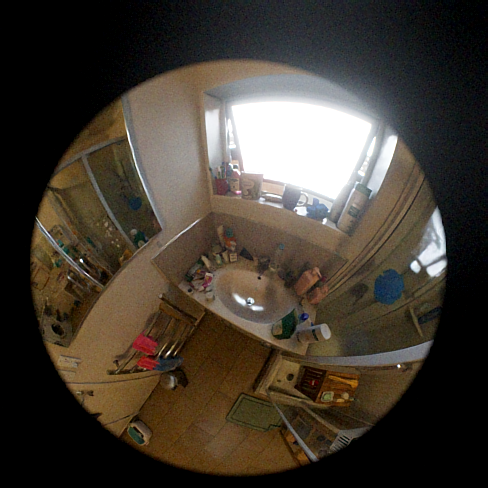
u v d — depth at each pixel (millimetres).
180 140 283
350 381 394
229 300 764
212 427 489
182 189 456
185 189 470
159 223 409
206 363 997
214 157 456
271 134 358
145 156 222
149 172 276
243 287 838
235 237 804
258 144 446
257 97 169
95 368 177
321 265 583
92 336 209
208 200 654
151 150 224
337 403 319
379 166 131
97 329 239
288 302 646
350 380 412
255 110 247
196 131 302
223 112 270
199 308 1137
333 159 316
